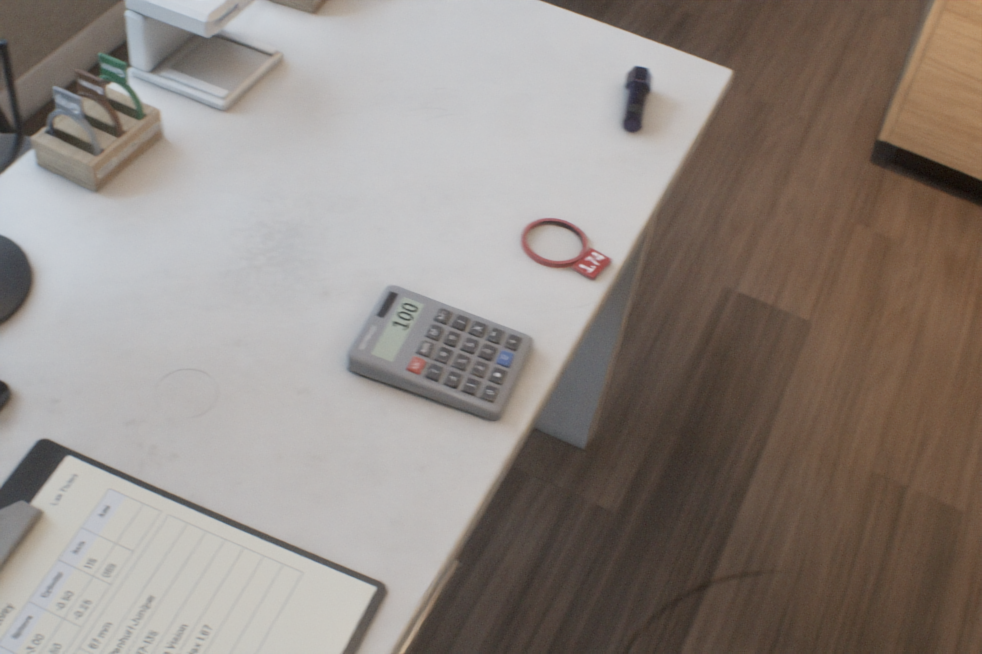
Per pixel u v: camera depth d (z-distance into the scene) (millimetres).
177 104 1272
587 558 1822
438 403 1037
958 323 2276
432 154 1262
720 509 1912
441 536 946
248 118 1268
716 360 2133
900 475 2002
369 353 1041
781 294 2270
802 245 2374
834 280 2315
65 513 911
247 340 1059
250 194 1188
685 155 1315
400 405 1030
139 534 908
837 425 2062
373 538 937
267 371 1038
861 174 2559
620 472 1940
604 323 1748
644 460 1963
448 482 982
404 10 1443
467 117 1312
